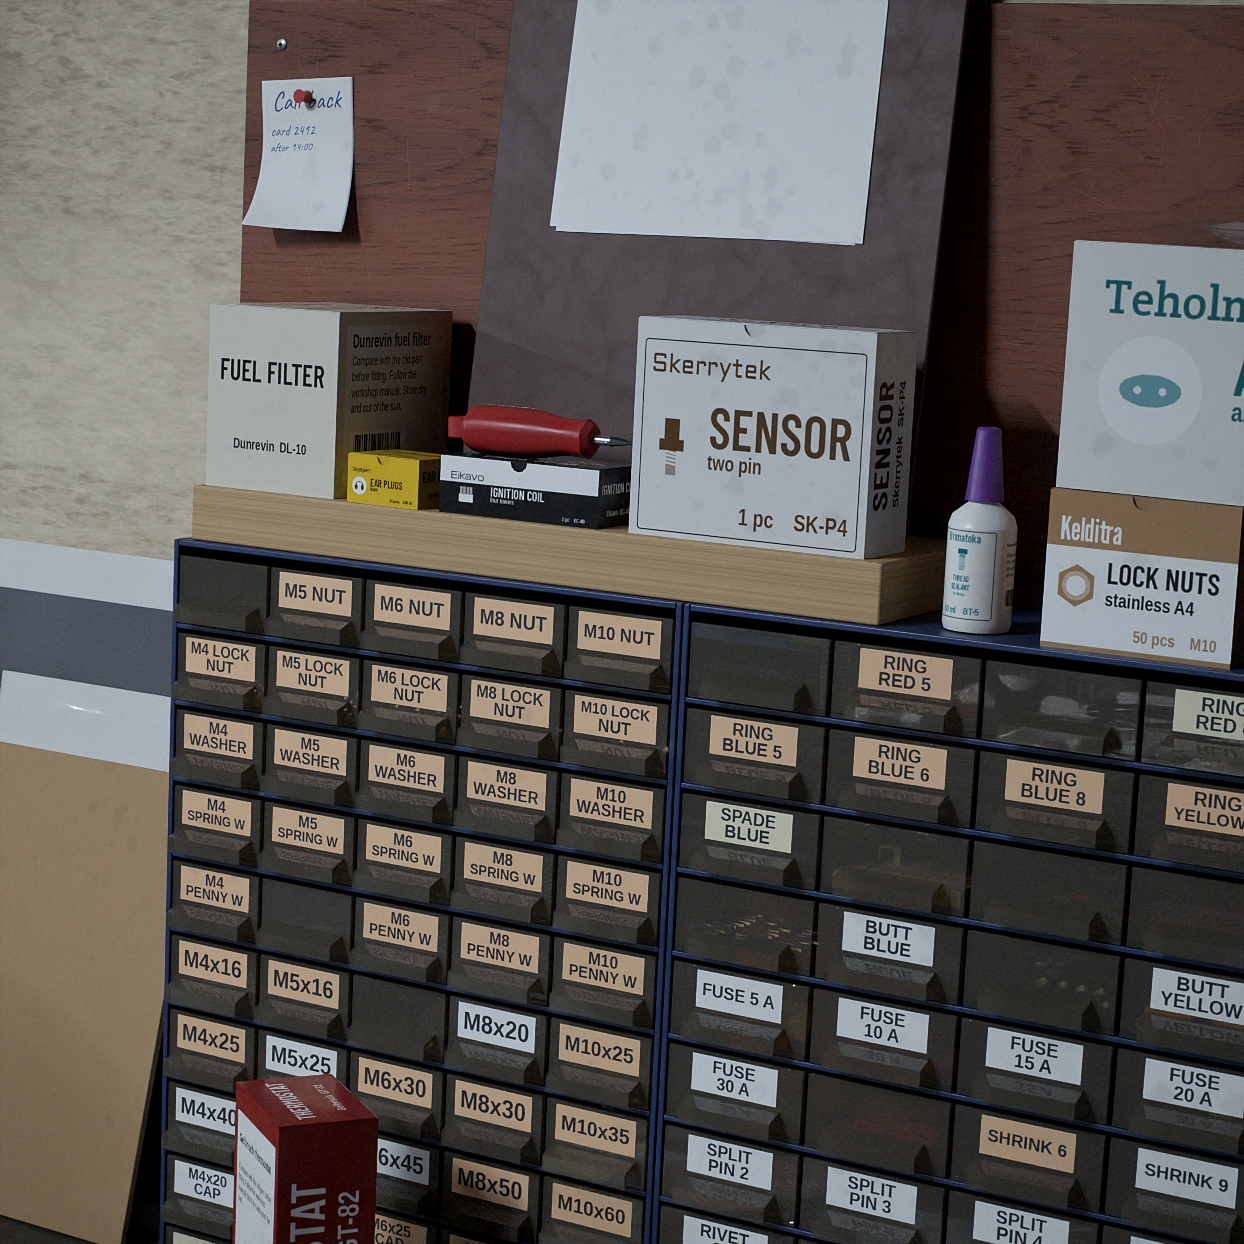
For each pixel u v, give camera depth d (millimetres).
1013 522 1493
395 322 1727
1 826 1982
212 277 1905
